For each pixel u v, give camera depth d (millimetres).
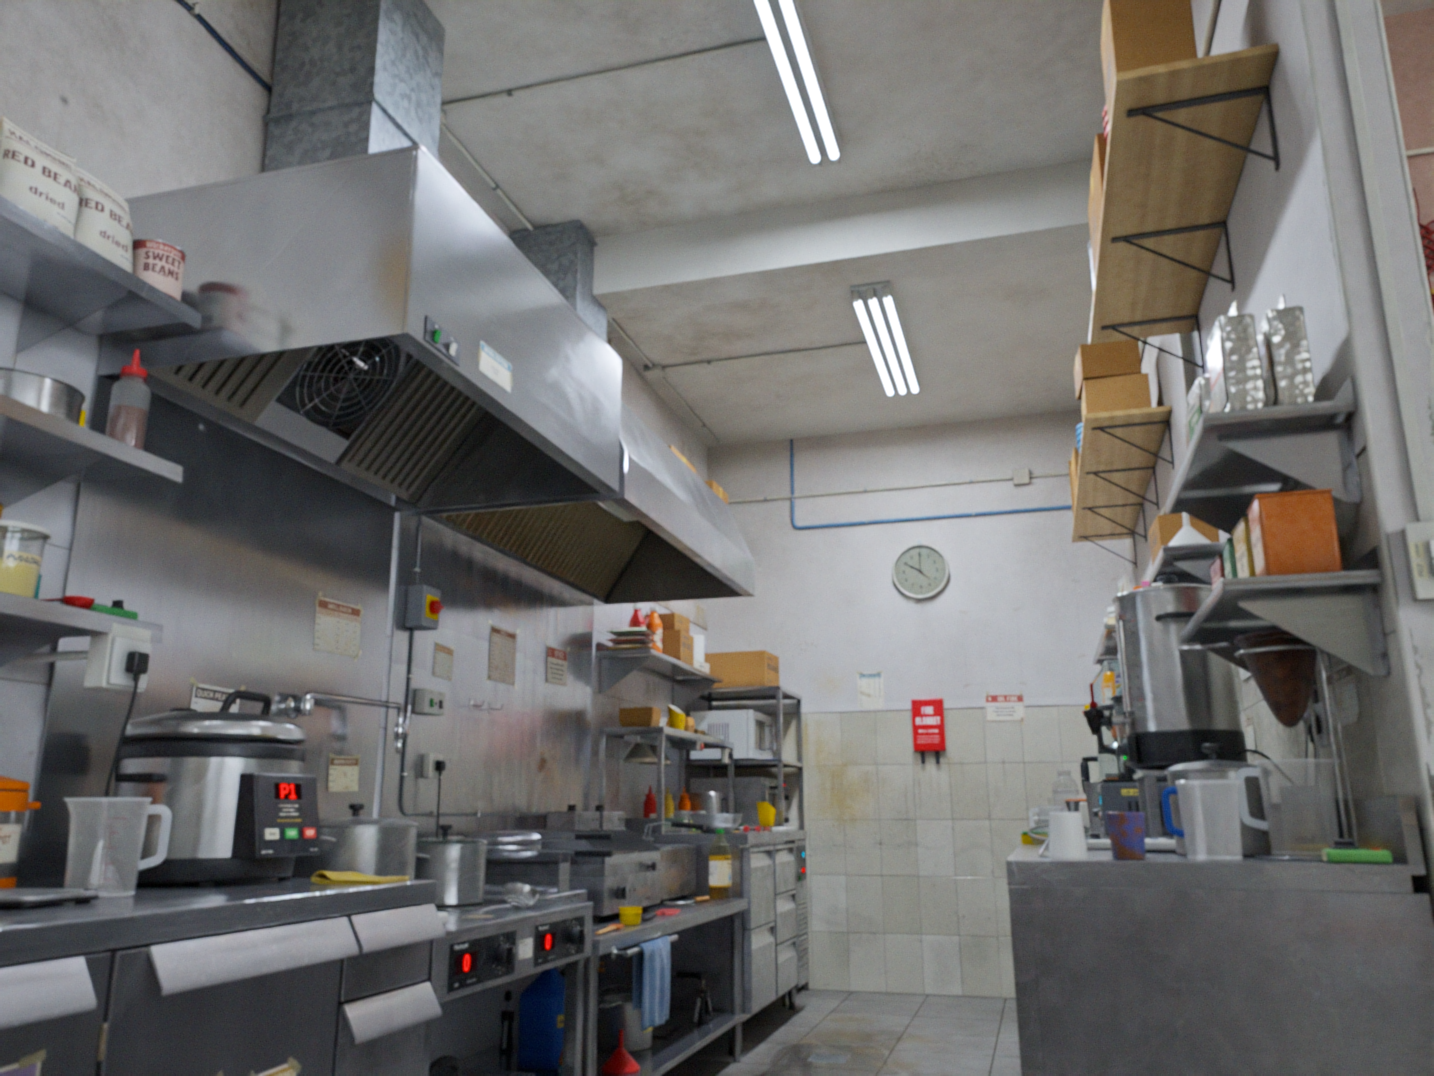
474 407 3315
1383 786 1835
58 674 2195
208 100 2759
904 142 3819
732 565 4382
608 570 4769
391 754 3301
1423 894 1630
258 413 2687
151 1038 1487
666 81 3498
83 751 2238
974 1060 4271
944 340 5406
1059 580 6141
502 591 4073
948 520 6399
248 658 2722
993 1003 5561
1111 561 6086
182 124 2664
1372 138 1889
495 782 3915
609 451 3150
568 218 4293
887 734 6210
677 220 4309
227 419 2735
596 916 3419
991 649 6157
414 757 3421
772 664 6089
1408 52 3201
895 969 5907
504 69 3442
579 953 2824
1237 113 2326
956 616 6255
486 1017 3756
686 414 6385
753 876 4541
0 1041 1280
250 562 2754
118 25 2495
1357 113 1895
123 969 1450
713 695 6304
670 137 3785
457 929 2254
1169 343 3872
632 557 4910
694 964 4443
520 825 4078
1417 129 3142
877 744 6212
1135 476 4667
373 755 3201
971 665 6168
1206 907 1705
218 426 2681
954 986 5805
